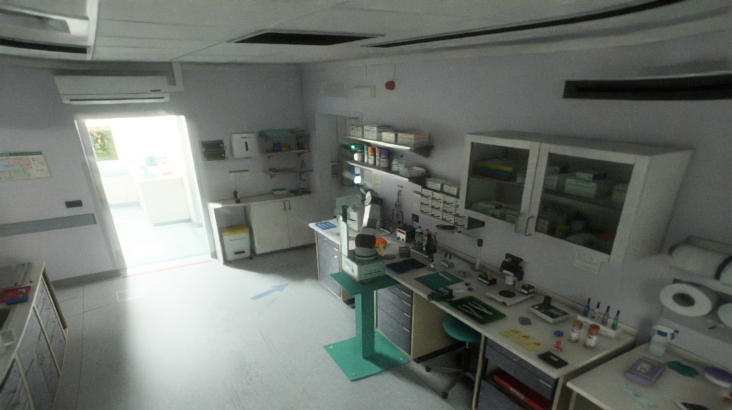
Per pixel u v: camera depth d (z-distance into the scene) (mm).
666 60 1839
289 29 1887
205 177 4788
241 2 1244
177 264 5018
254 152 4824
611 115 2076
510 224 2355
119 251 4814
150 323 3770
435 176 3302
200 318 3847
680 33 1762
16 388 2164
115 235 4733
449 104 2994
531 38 2337
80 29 1787
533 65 2369
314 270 4807
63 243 4339
